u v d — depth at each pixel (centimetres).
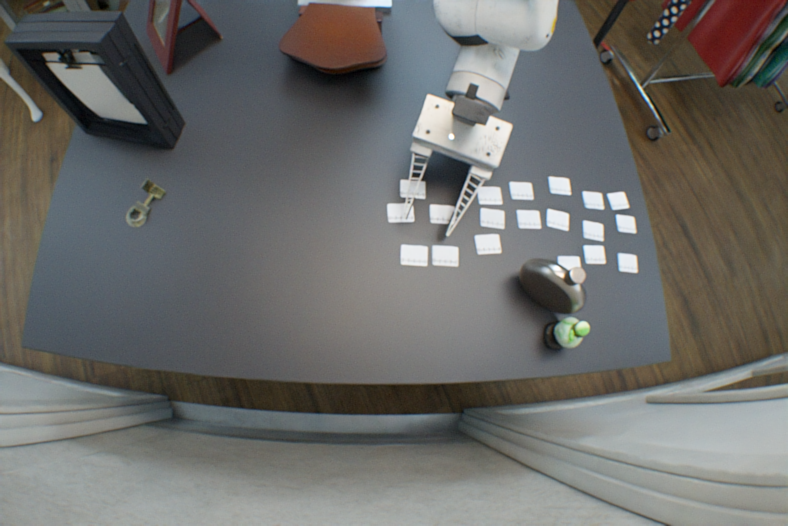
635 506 32.8
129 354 48.4
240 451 77.6
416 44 67.6
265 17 70.1
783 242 133.3
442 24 44.3
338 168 58.4
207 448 76.7
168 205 56.2
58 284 51.5
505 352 49.1
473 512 43.1
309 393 115.8
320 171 58.2
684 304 124.4
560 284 43.6
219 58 66.3
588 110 63.3
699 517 22.5
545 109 63.0
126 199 56.5
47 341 48.4
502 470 62.6
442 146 49.3
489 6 39.2
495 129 47.8
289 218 55.6
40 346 48.0
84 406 71.2
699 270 129.2
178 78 64.8
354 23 60.3
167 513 38.0
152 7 63.1
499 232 55.0
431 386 116.7
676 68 168.7
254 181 57.6
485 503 46.1
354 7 61.0
